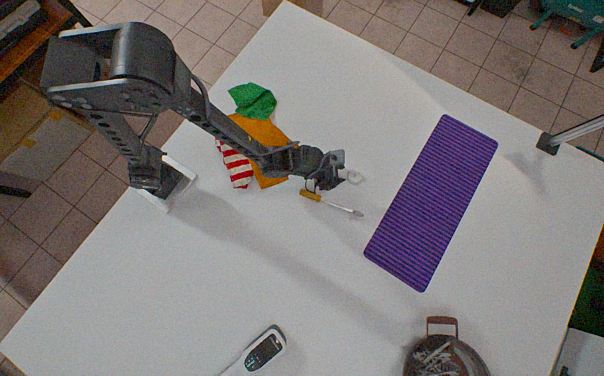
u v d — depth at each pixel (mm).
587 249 725
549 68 1797
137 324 689
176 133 825
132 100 294
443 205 756
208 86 1789
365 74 872
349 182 780
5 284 1480
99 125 393
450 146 801
